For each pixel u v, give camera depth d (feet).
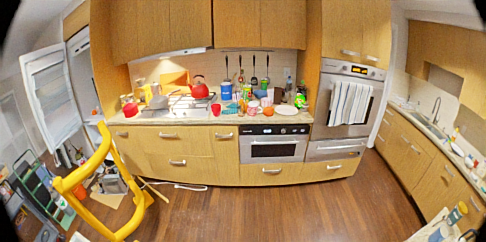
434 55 2.786
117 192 4.752
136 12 3.540
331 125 4.068
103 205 4.099
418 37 3.451
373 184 5.221
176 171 5.296
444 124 3.056
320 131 4.445
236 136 4.531
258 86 5.963
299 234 4.016
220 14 3.887
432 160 2.864
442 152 2.412
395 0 3.220
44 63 1.729
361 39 3.085
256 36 4.234
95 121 4.502
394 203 4.007
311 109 4.369
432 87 3.724
